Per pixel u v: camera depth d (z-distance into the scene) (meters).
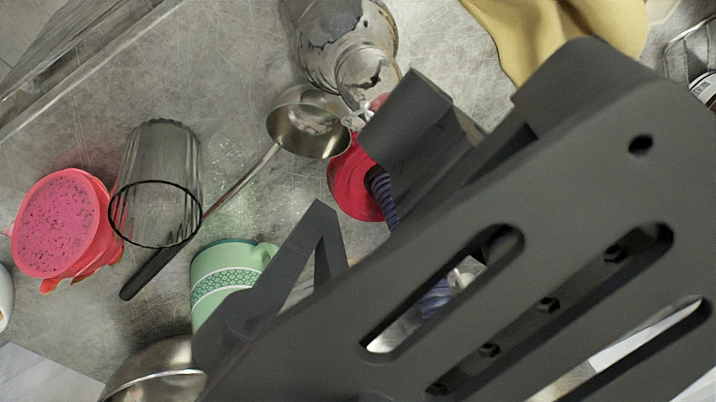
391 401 0.080
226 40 0.384
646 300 0.067
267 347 0.075
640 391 0.077
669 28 0.472
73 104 0.387
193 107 0.413
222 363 0.132
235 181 0.469
